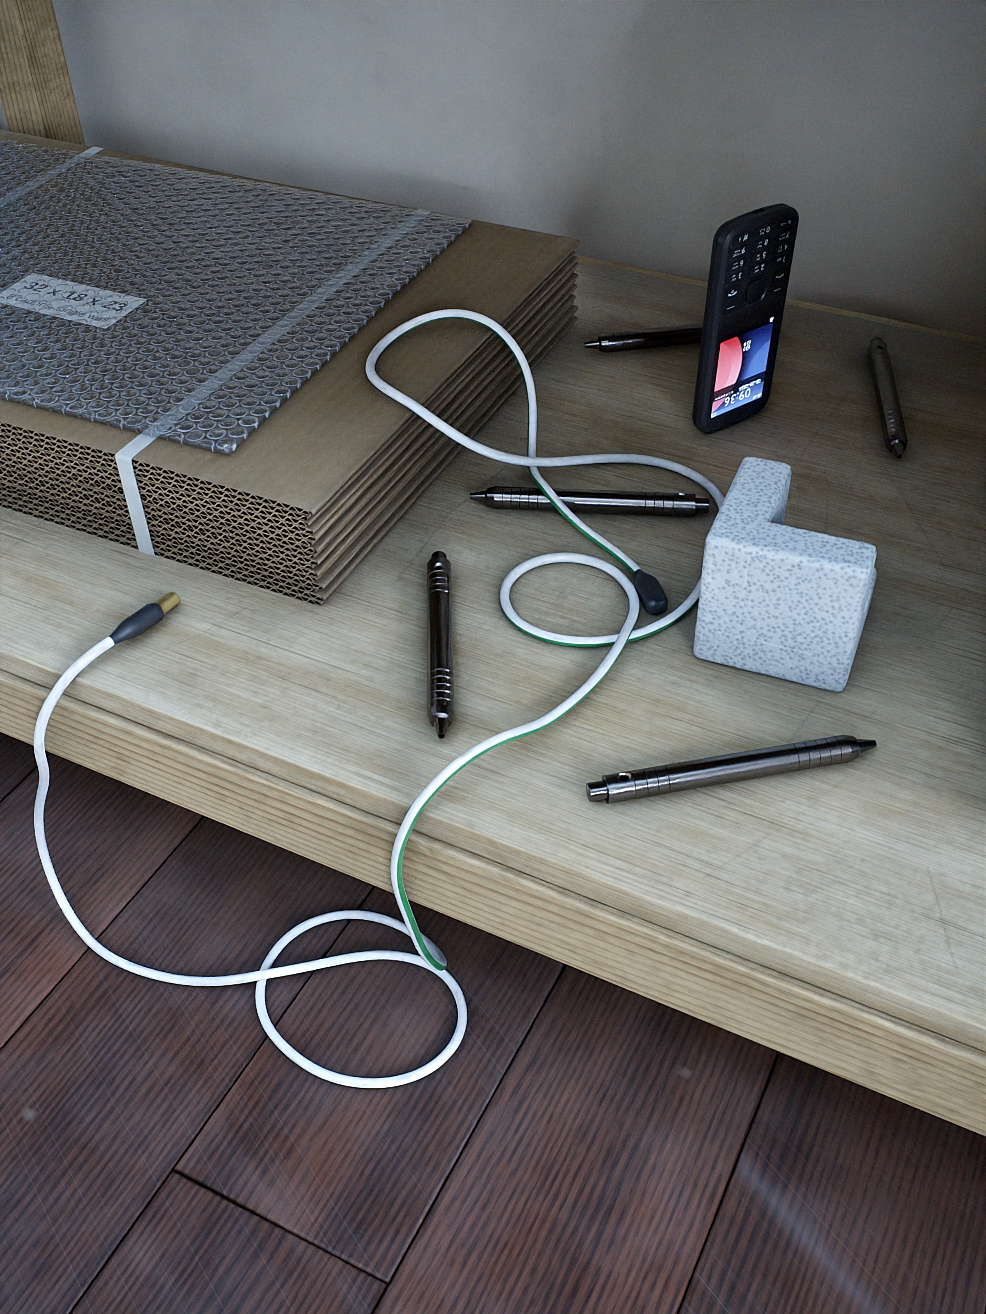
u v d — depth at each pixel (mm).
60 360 748
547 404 821
